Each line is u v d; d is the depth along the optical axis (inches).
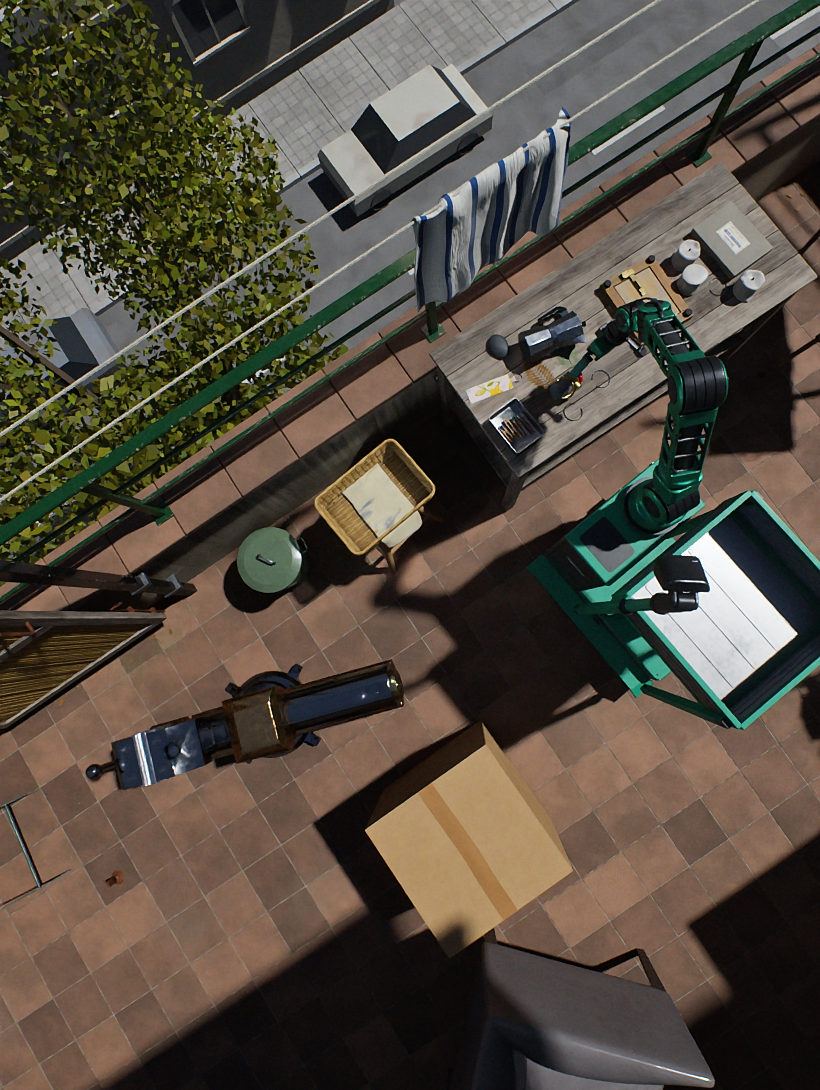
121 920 102.51
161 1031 100.21
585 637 102.74
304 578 104.76
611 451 105.80
